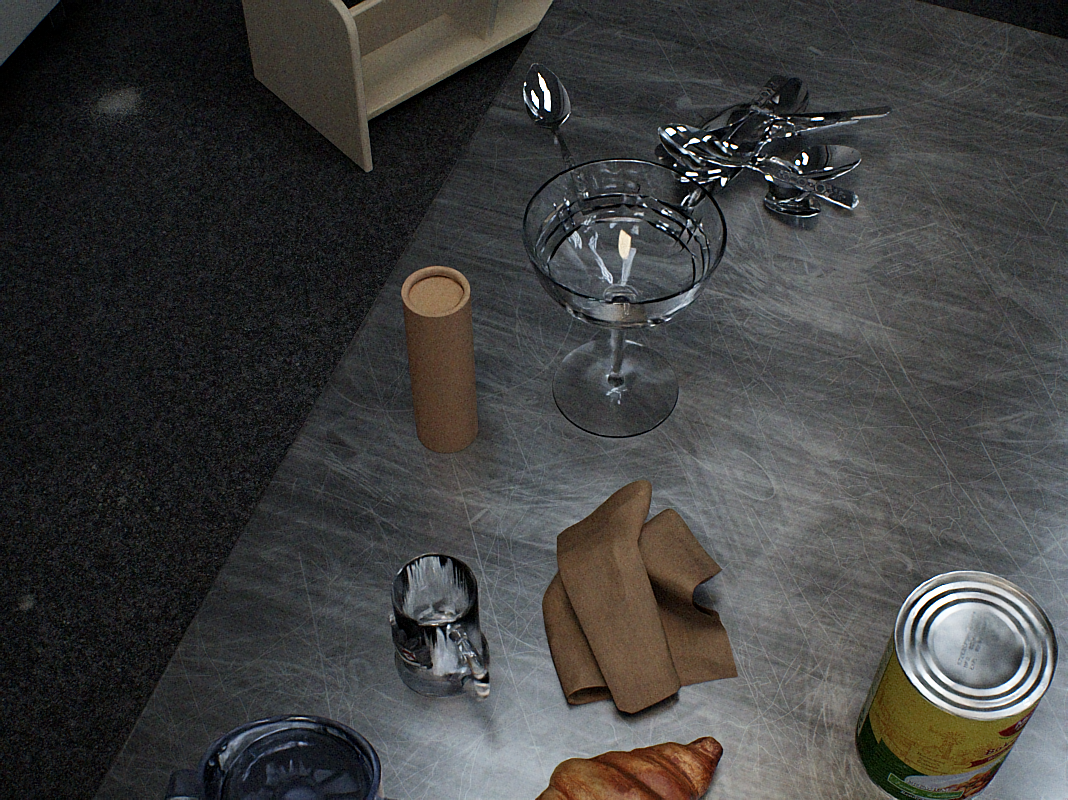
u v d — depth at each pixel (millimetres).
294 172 2231
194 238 2148
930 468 828
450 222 952
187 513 1849
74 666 1712
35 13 2289
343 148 2243
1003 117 1015
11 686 1694
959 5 2487
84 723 1666
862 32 1073
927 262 927
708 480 826
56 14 2417
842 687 744
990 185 971
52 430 1932
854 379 869
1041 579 781
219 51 2418
